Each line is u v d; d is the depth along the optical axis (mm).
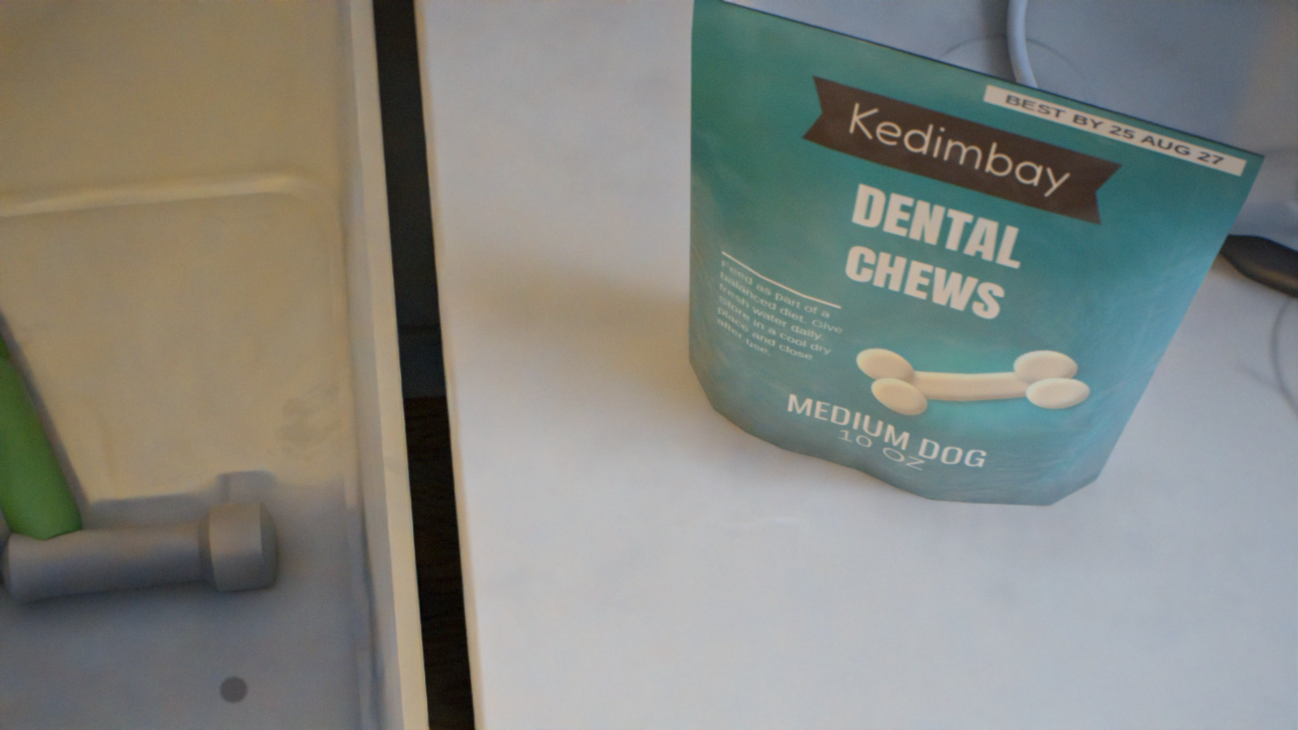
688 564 909
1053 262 777
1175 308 796
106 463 1309
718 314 860
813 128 763
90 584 1268
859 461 910
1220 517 916
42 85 1268
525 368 930
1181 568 910
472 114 959
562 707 894
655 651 900
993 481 893
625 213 948
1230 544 913
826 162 771
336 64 1245
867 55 733
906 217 779
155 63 1262
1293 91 967
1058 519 915
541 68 965
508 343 933
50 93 1274
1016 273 785
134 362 1325
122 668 1278
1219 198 741
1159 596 907
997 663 900
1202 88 966
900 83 741
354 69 1026
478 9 973
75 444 1312
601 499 916
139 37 1243
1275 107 965
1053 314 797
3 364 1296
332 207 1349
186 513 1302
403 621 955
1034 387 832
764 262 819
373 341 1000
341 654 1281
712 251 836
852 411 875
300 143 1330
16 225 1348
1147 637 903
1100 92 965
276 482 1307
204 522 1264
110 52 1251
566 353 932
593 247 944
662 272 941
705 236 836
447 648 1868
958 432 862
